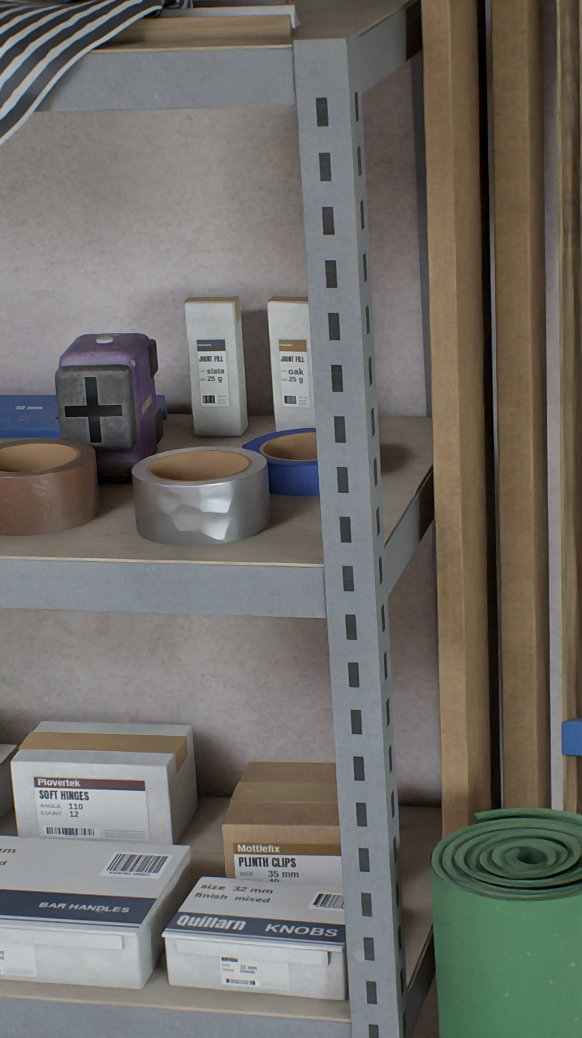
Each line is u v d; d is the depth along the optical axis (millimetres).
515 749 2038
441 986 1837
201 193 2142
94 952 1972
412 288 2123
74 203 2173
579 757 2065
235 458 1907
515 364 1968
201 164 2133
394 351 2146
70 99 1721
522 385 1971
